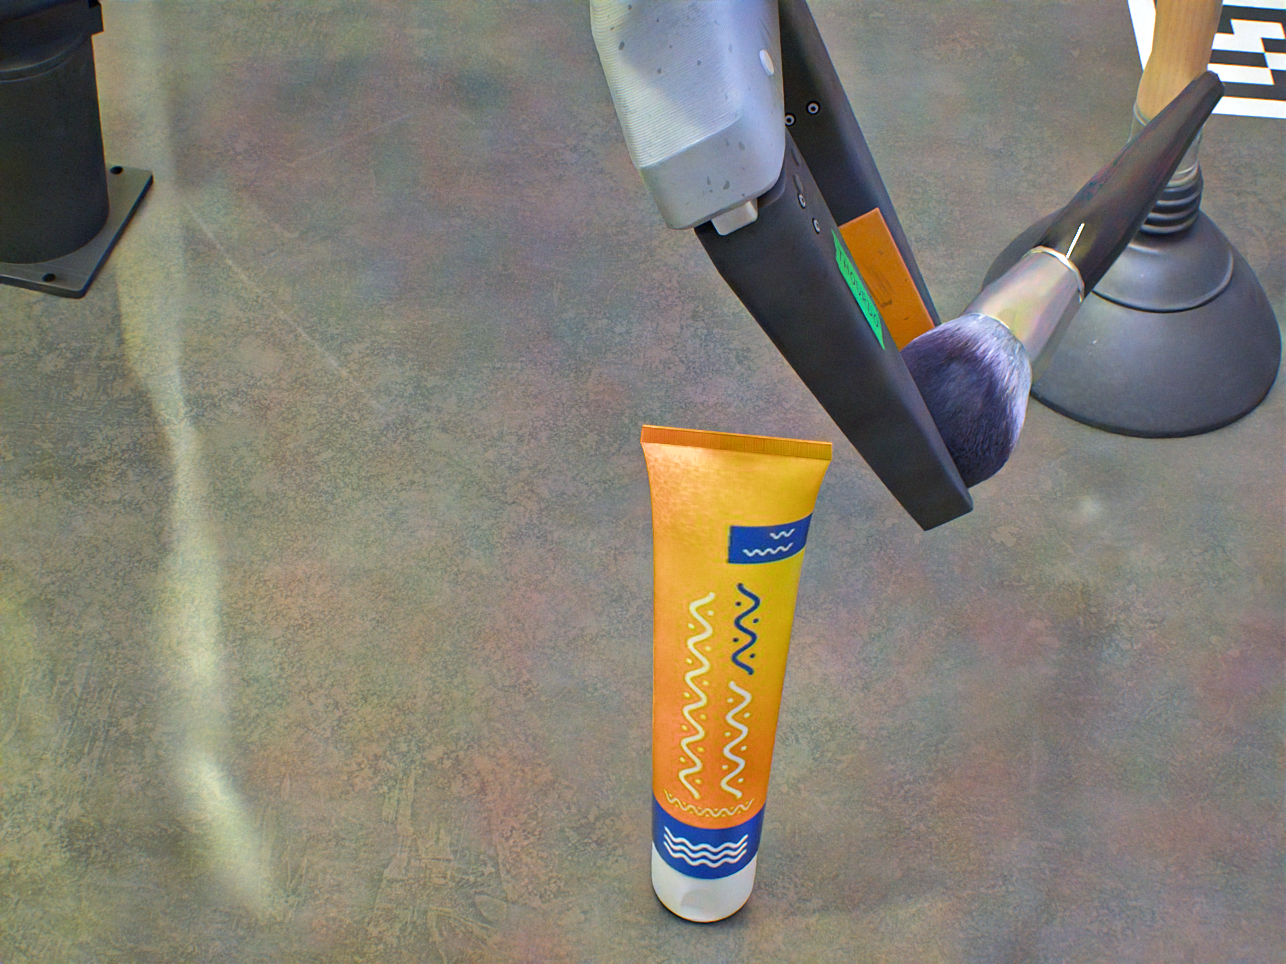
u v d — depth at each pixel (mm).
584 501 913
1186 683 860
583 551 895
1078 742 839
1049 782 827
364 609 871
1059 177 1064
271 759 821
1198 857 806
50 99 950
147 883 783
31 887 779
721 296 999
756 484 679
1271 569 901
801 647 866
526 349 971
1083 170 1069
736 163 551
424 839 800
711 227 571
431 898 784
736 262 574
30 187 968
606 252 1016
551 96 1091
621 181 1050
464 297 992
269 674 848
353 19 1129
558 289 998
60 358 958
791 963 771
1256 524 918
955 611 881
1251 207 1056
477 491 915
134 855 790
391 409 944
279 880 786
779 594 699
